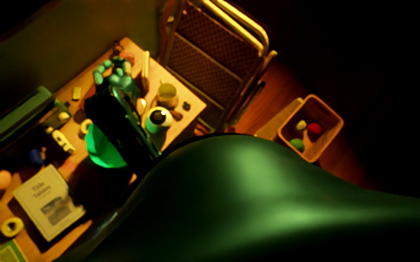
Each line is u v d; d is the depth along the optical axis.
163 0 1.163
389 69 2.046
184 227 0.089
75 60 0.984
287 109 1.505
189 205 0.098
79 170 0.948
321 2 2.139
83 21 0.882
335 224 0.083
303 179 0.109
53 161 0.945
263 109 1.805
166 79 1.093
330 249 0.078
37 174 0.901
